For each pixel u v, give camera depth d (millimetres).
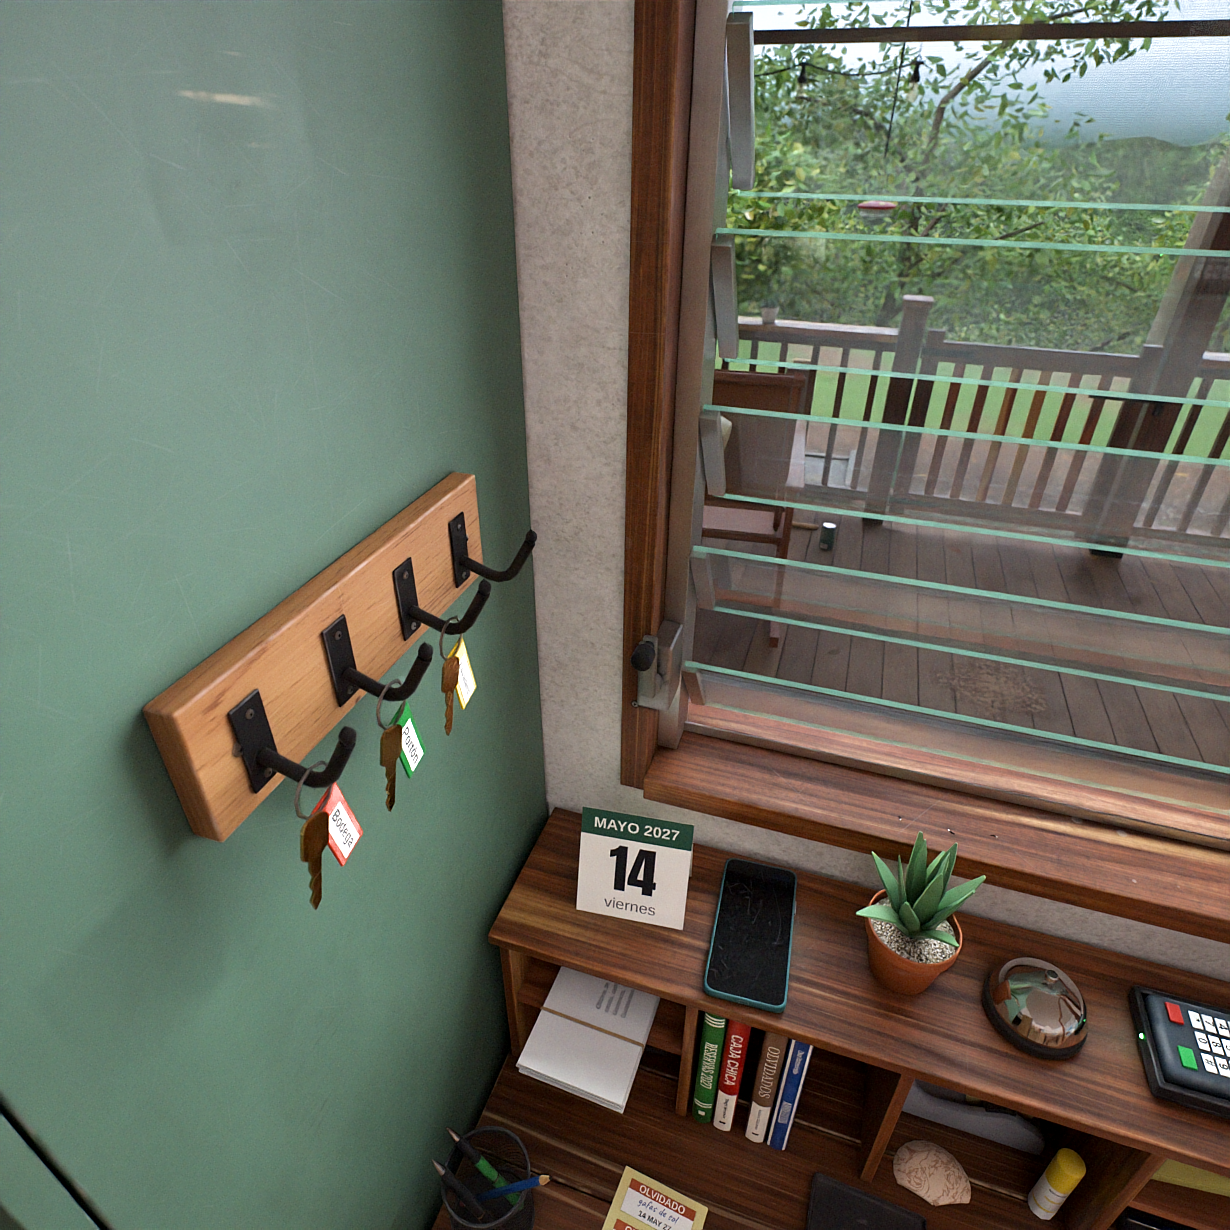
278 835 435
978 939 763
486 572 543
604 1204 775
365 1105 598
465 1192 711
